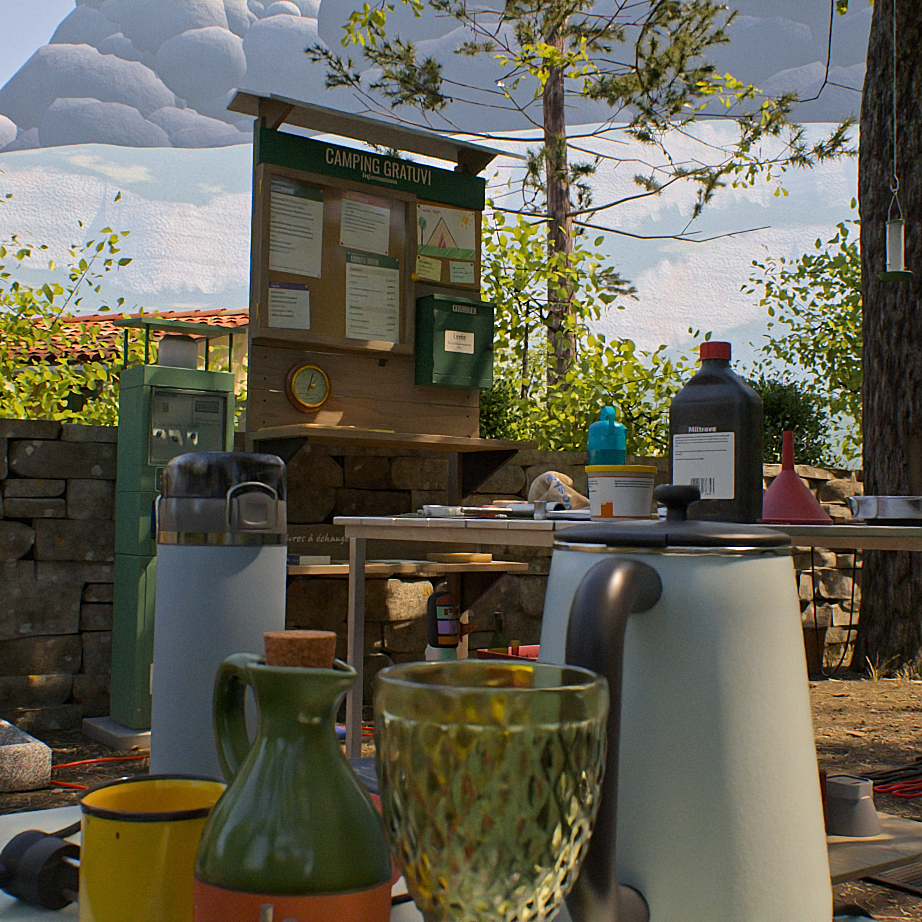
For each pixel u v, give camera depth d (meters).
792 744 0.532
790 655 0.541
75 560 3.522
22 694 3.422
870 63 5.309
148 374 3.290
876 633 4.970
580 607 0.472
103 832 0.559
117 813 0.554
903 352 5.016
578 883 0.457
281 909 0.465
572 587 0.553
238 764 0.531
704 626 0.522
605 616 0.467
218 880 0.475
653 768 0.514
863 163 5.287
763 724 0.523
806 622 5.503
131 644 3.270
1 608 3.383
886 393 5.039
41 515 3.474
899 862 1.540
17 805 2.547
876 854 1.558
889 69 5.187
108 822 0.558
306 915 0.467
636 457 4.886
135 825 0.554
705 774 0.512
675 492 0.588
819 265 9.327
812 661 4.966
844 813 1.657
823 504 5.594
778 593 0.541
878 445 5.066
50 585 3.461
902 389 5.002
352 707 2.030
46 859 0.644
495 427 5.513
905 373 5.009
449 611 1.978
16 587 3.408
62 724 3.471
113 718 3.365
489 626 4.401
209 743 0.686
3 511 3.395
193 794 0.631
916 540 1.730
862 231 5.251
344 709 3.875
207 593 0.691
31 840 0.664
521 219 8.035
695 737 0.514
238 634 0.694
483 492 4.448
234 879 0.470
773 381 6.942
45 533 3.469
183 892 0.558
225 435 3.414
